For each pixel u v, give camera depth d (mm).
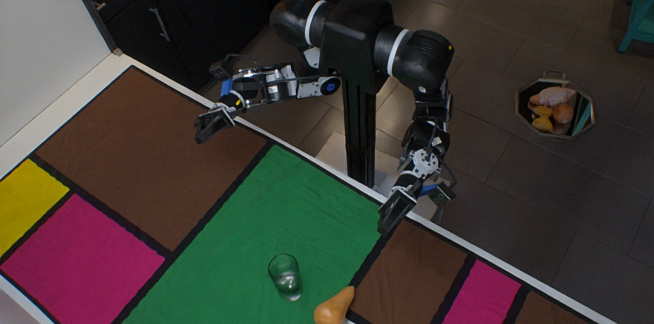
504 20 2772
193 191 1384
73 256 1302
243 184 1386
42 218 1368
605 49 2613
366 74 1087
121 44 1997
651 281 1961
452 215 2164
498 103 2470
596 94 2461
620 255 2024
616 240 2058
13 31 1393
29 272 1286
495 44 2681
